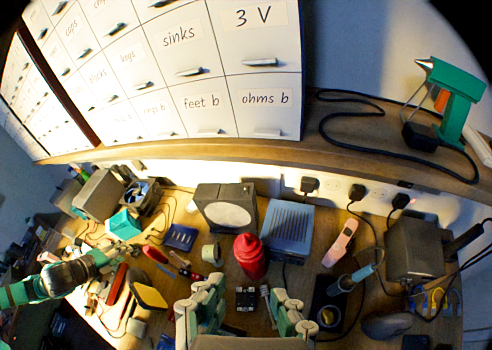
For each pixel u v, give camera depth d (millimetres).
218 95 152
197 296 113
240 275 445
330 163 165
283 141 176
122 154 271
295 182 418
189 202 588
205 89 150
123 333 404
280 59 107
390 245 351
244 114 163
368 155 143
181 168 579
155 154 246
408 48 121
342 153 151
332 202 478
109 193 642
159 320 414
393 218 420
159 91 162
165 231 570
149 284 457
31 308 1061
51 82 170
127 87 163
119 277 485
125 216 524
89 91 175
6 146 775
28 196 1072
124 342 388
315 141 167
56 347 1053
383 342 267
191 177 606
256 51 107
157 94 166
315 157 167
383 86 191
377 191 336
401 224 315
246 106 154
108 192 636
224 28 96
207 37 105
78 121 246
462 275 474
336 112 192
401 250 297
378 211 430
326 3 127
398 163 131
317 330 87
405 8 76
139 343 384
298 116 145
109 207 652
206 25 96
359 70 191
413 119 163
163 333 393
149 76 147
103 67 141
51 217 1333
